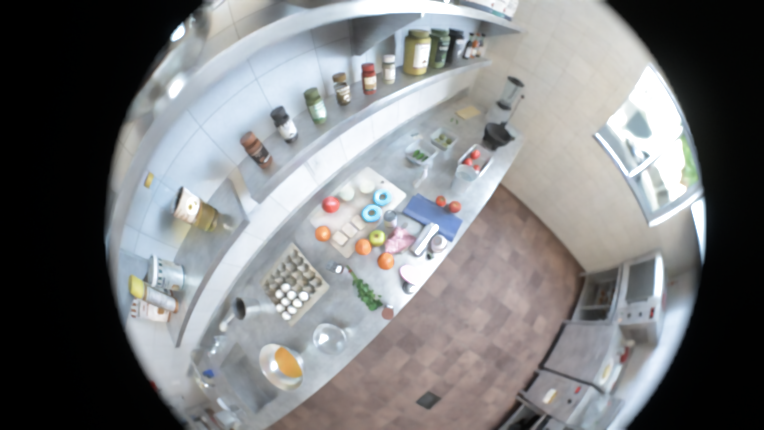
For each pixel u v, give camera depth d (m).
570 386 0.703
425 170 0.902
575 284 1.700
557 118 0.987
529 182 1.708
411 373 1.348
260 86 0.294
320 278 0.754
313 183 0.788
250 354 0.582
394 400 1.225
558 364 1.058
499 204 2.010
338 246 0.825
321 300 0.743
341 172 0.880
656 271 0.442
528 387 1.238
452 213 0.928
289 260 0.787
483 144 1.134
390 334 1.478
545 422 0.610
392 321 1.523
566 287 1.686
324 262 0.805
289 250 0.783
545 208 1.754
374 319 0.734
